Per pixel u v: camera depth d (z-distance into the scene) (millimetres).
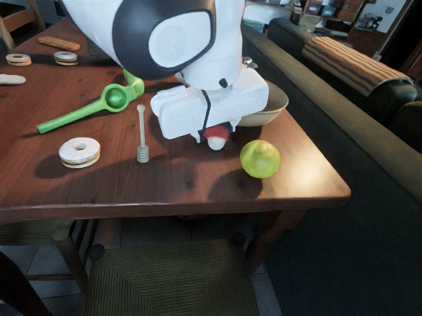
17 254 927
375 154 493
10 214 302
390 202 438
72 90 545
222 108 390
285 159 480
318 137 636
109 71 664
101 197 329
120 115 499
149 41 199
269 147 386
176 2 193
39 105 475
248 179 413
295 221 530
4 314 781
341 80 813
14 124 417
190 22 209
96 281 507
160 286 519
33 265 906
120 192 342
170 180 378
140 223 1126
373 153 497
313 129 658
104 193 335
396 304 423
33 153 371
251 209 391
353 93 766
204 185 383
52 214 315
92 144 376
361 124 575
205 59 283
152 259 561
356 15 3525
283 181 425
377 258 459
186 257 581
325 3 3398
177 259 572
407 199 417
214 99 363
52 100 498
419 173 444
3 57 614
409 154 495
